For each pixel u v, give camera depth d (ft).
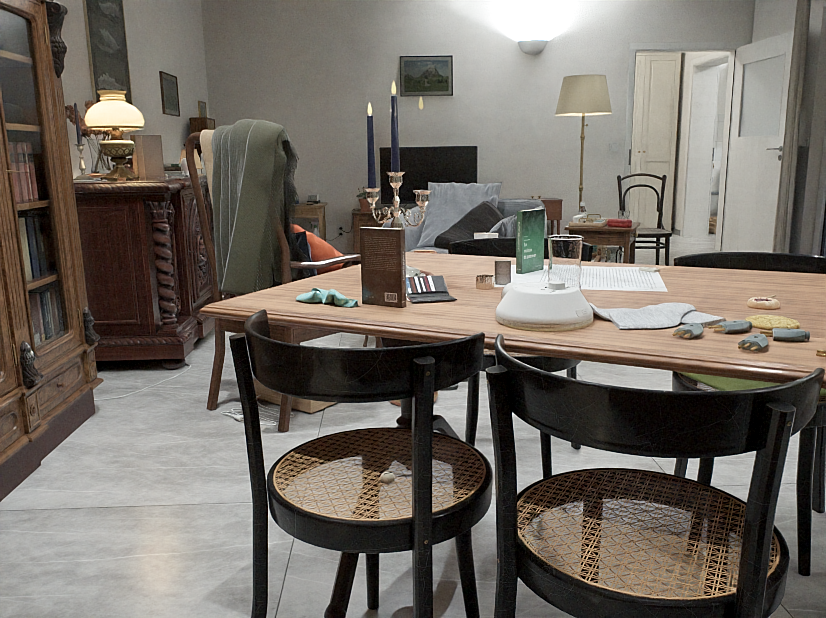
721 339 3.875
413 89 23.326
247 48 22.902
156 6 18.085
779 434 2.935
